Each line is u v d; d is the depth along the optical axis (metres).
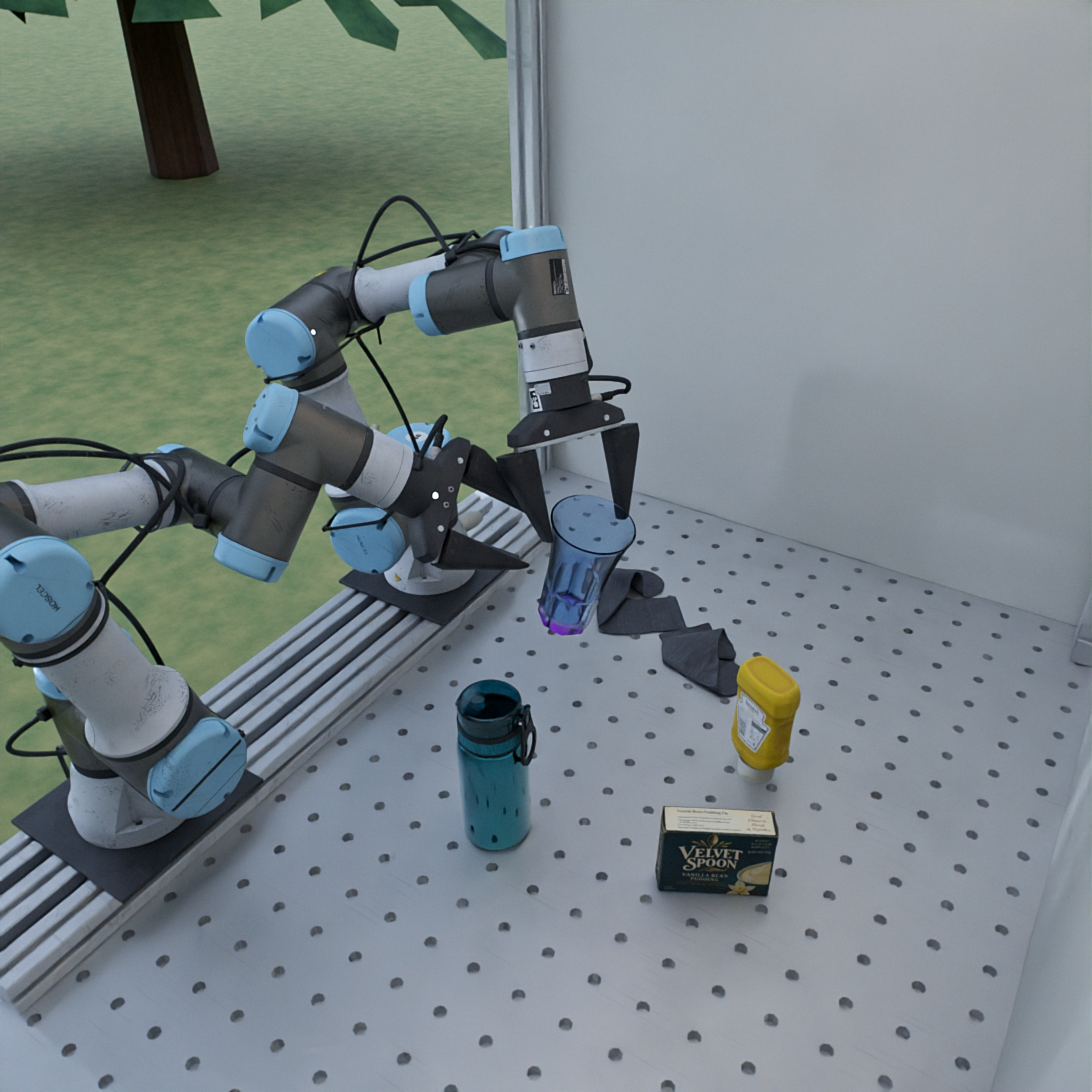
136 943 0.930
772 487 1.451
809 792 1.070
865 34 1.090
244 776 1.042
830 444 1.363
